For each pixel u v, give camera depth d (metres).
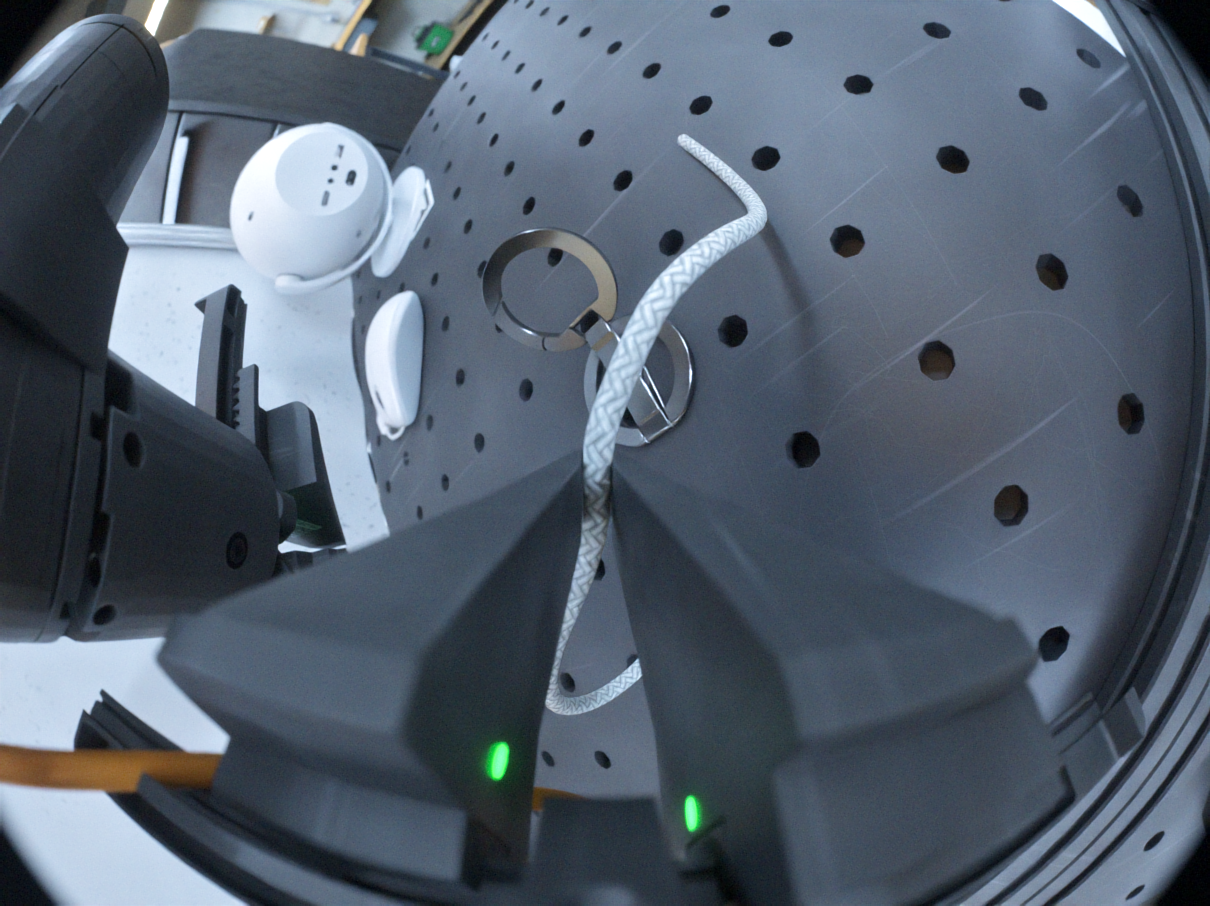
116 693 0.133
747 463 0.151
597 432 0.084
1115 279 0.055
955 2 0.059
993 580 0.092
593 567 0.099
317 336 0.443
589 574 0.099
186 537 0.053
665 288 0.081
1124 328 0.056
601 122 0.193
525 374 0.233
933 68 0.081
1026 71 0.053
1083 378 0.070
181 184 0.346
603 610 0.199
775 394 0.143
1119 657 0.052
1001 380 0.091
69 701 0.089
